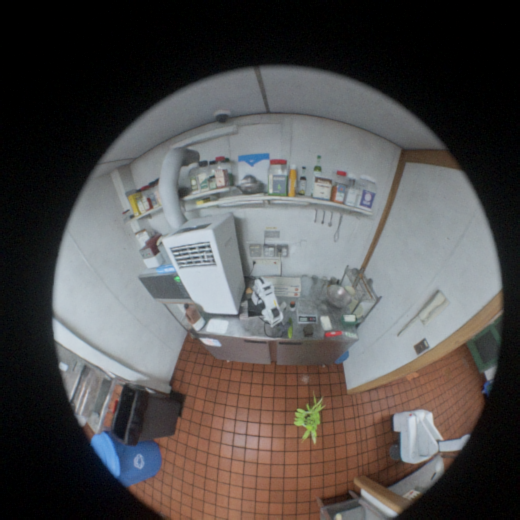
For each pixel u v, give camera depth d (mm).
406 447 673
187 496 552
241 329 1024
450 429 687
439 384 1218
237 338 1006
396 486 451
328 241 1120
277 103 299
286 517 532
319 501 599
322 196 678
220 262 692
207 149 560
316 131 476
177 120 255
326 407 1338
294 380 1563
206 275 760
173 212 614
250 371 1624
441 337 418
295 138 529
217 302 953
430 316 492
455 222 269
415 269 617
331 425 1197
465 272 270
